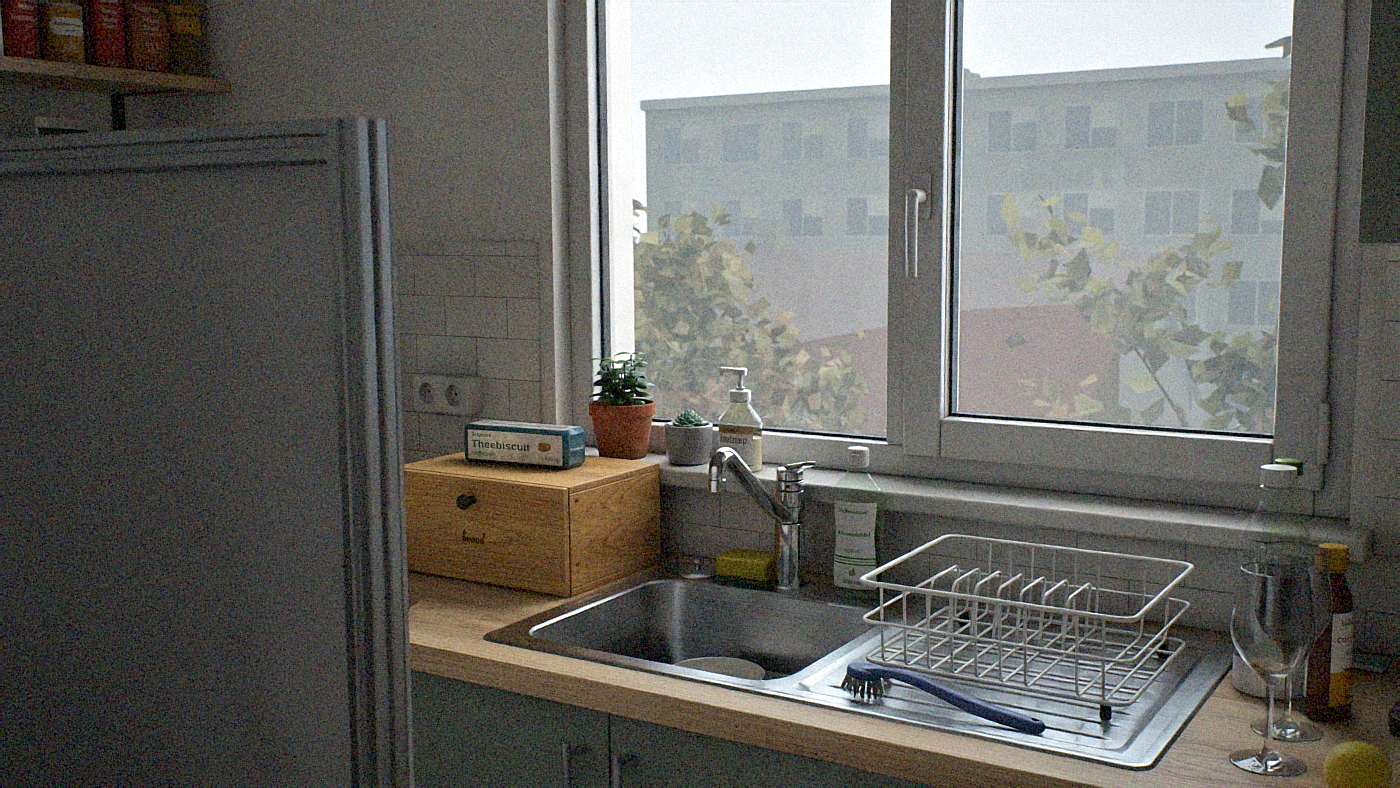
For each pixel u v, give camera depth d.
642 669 1.750
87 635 1.223
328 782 1.080
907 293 2.133
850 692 1.645
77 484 1.207
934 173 2.090
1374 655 1.796
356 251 0.964
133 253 1.135
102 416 1.179
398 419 1.003
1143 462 1.968
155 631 1.173
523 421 2.528
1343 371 1.838
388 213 0.982
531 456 2.240
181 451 1.130
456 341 2.594
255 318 1.068
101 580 1.204
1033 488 2.083
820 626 2.060
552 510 2.085
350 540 0.997
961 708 1.578
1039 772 1.422
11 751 1.303
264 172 1.046
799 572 2.123
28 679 1.276
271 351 1.063
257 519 1.091
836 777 1.592
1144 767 1.427
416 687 1.940
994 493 2.054
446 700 1.912
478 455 2.289
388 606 1.010
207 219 1.084
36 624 1.261
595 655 1.809
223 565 1.118
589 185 2.462
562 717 1.803
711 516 2.330
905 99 2.125
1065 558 2.010
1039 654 1.747
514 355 2.523
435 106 2.573
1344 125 1.807
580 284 2.494
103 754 1.229
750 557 2.163
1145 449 1.965
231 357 1.087
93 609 1.214
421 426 2.665
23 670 1.279
